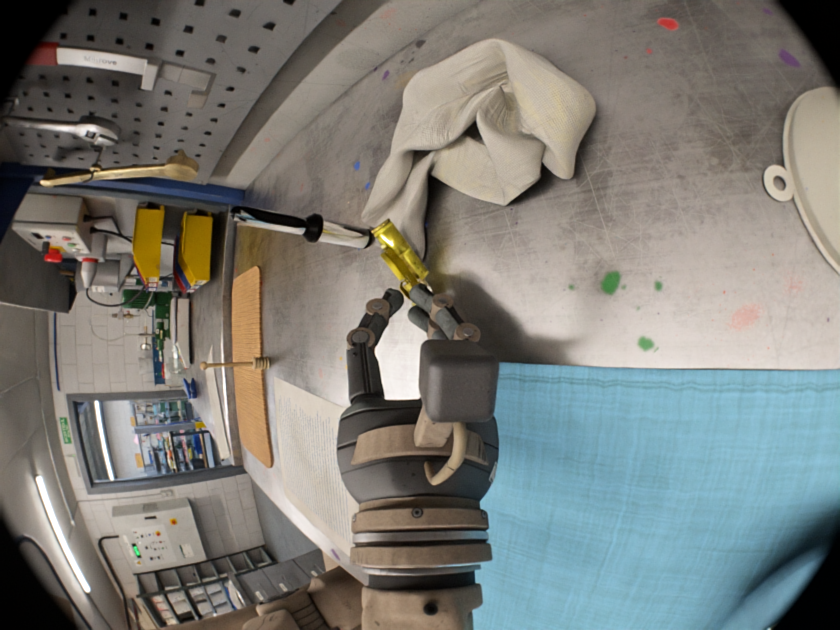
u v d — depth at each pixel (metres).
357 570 0.311
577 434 0.162
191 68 0.188
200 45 0.191
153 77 0.168
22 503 0.589
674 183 0.128
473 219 0.217
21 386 1.009
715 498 0.102
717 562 0.089
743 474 0.093
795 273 0.083
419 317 0.216
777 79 0.068
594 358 0.160
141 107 0.245
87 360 2.036
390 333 0.271
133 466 6.429
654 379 0.136
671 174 0.128
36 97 0.115
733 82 0.090
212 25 0.172
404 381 0.258
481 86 0.187
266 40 0.214
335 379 0.328
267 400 0.470
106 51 0.117
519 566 0.176
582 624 0.135
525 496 0.180
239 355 0.567
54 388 1.681
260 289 0.489
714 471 0.106
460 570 0.091
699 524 0.105
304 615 0.281
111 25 0.109
